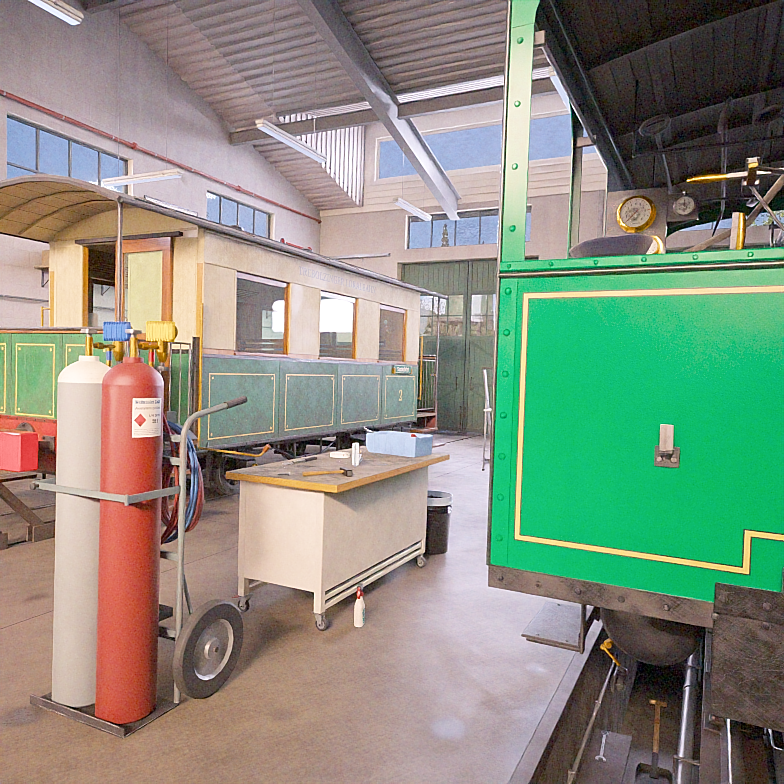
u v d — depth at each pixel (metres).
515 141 1.977
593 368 1.886
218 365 6.159
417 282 15.683
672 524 1.800
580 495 1.909
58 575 2.662
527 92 1.959
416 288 9.872
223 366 6.222
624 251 1.917
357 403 8.572
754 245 12.513
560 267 1.915
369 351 8.805
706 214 5.434
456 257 14.916
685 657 2.096
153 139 11.650
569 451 1.921
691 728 2.890
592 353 1.886
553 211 13.918
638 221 3.421
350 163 15.402
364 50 10.691
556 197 13.885
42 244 9.852
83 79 10.368
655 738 4.622
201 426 5.983
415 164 12.820
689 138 3.821
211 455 6.868
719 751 2.750
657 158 4.142
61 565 2.651
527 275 1.954
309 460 4.100
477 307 27.452
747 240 12.322
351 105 13.052
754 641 1.718
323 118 12.461
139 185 11.413
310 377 7.556
